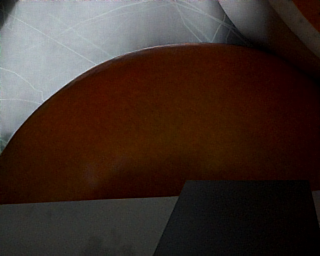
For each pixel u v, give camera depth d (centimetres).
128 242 7.4
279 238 6.7
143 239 7.5
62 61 19.4
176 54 15.1
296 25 11.4
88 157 14.0
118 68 15.0
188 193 8.3
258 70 14.7
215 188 8.5
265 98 14.2
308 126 14.3
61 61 19.4
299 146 14.1
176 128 13.9
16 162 14.7
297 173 14.0
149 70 14.6
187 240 6.7
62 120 14.6
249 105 14.1
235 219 7.3
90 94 14.6
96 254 7.2
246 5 14.0
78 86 15.1
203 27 19.4
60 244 7.5
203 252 6.4
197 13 19.3
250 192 8.3
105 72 15.0
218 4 19.3
